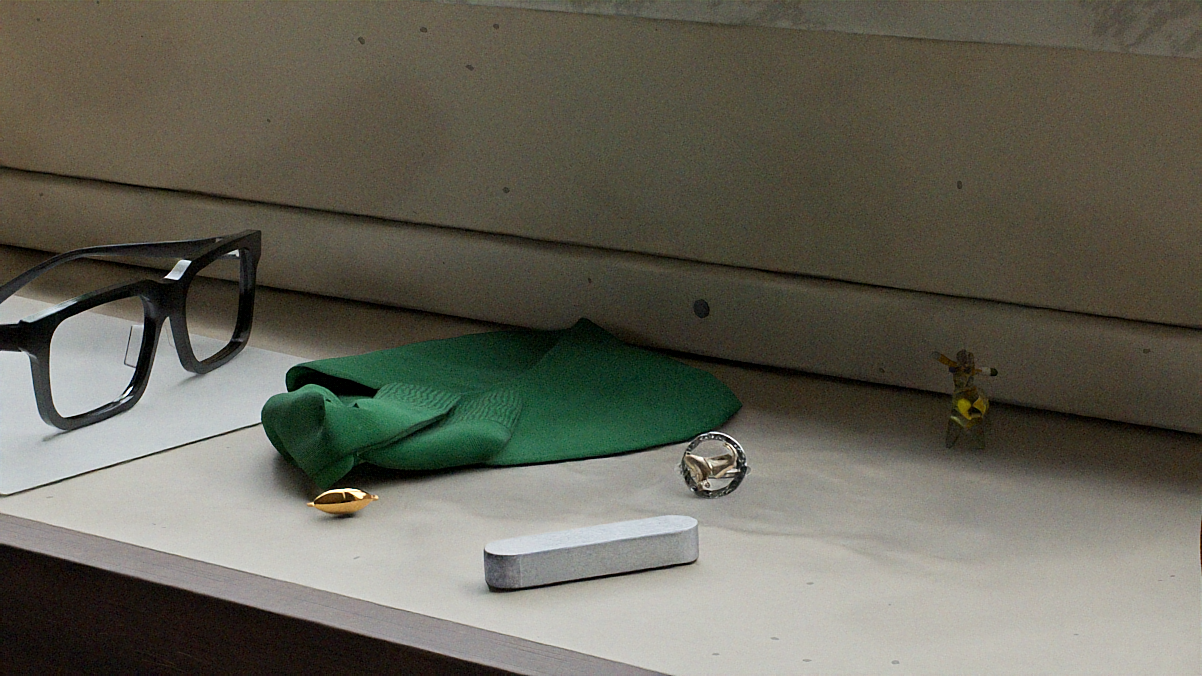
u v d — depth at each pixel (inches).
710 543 36.69
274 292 50.31
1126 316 40.31
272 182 50.06
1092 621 33.46
